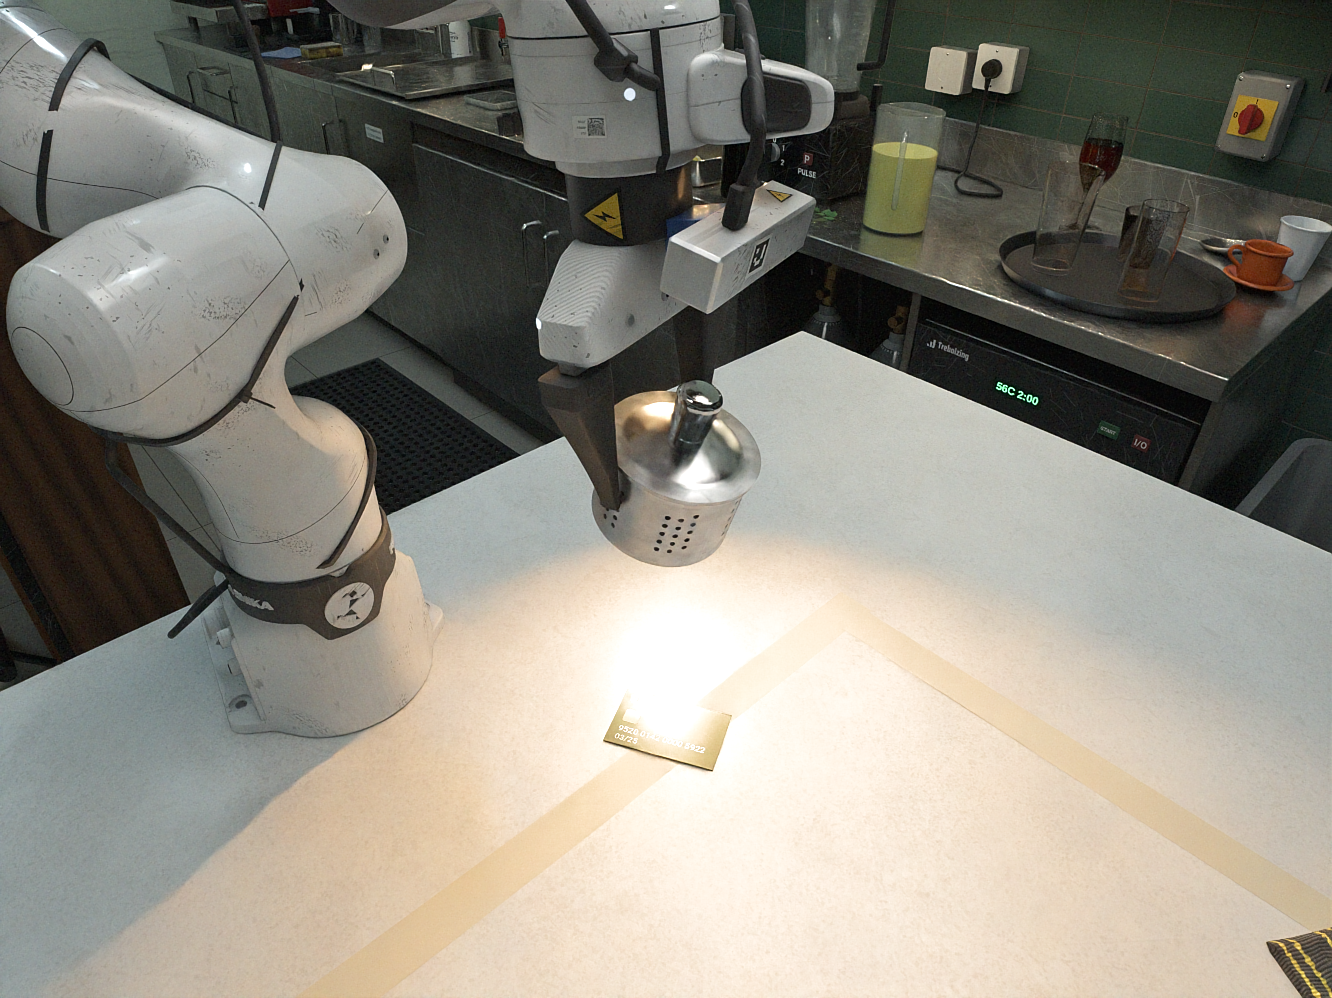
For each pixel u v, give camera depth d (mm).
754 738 654
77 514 1466
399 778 620
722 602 777
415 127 2423
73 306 401
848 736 656
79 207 497
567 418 389
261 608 588
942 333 1430
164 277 424
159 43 3839
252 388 476
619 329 379
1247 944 520
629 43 318
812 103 356
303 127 3000
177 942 517
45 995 487
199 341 440
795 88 350
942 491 921
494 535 852
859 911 542
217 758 630
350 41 3342
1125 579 807
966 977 507
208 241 447
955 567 819
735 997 498
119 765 623
